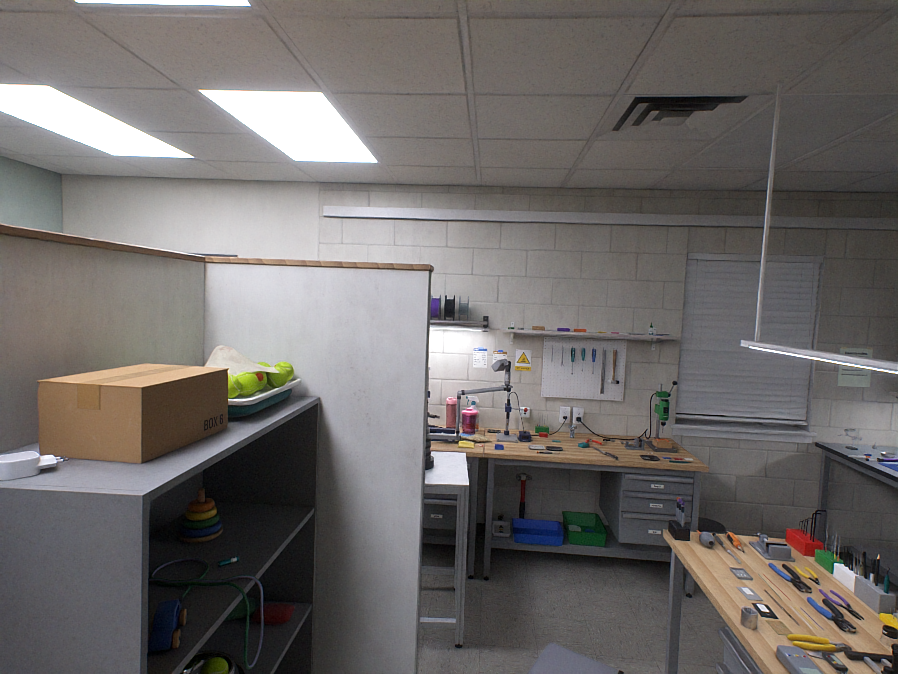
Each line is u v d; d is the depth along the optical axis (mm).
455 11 1620
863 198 3850
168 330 1613
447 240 4093
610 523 3712
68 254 1229
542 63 1943
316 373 1793
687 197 3941
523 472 4173
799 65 1908
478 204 4055
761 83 2061
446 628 2862
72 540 903
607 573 3728
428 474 2944
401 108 2453
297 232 4176
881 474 3336
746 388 4025
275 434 1794
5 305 1080
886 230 3856
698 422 4147
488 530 3540
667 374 4038
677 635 2308
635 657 2862
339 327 1776
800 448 4002
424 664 2736
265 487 1809
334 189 4132
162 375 1177
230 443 1203
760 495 4048
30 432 1151
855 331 3916
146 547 907
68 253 1229
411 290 1749
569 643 2951
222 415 1305
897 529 3992
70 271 1237
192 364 1749
